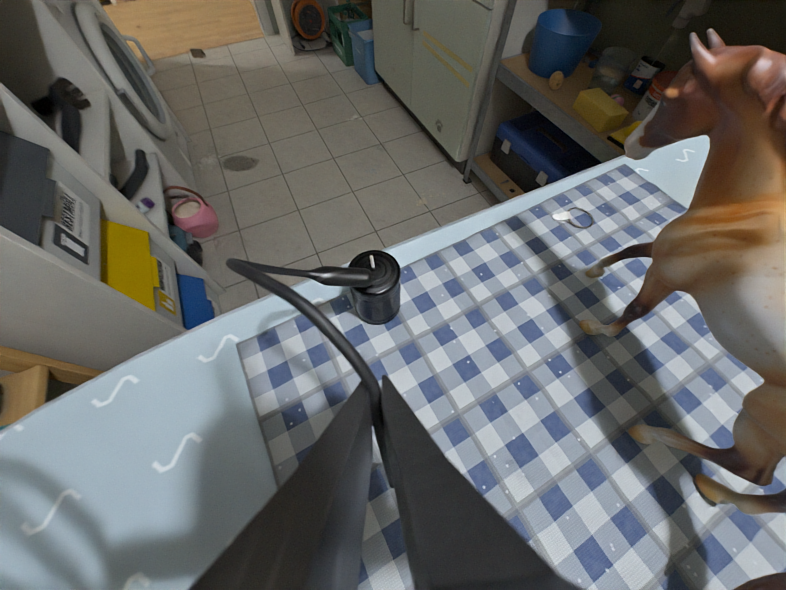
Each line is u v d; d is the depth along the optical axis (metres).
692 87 0.119
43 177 0.567
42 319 0.560
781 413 0.105
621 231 0.259
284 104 1.904
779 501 0.134
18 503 0.169
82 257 0.594
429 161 1.625
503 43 1.000
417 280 0.236
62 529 0.163
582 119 0.889
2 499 0.170
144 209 0.976
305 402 0.191
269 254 1.330
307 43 2.309
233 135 1.752
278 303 0.230
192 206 1.353
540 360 0.205
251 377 0.200
